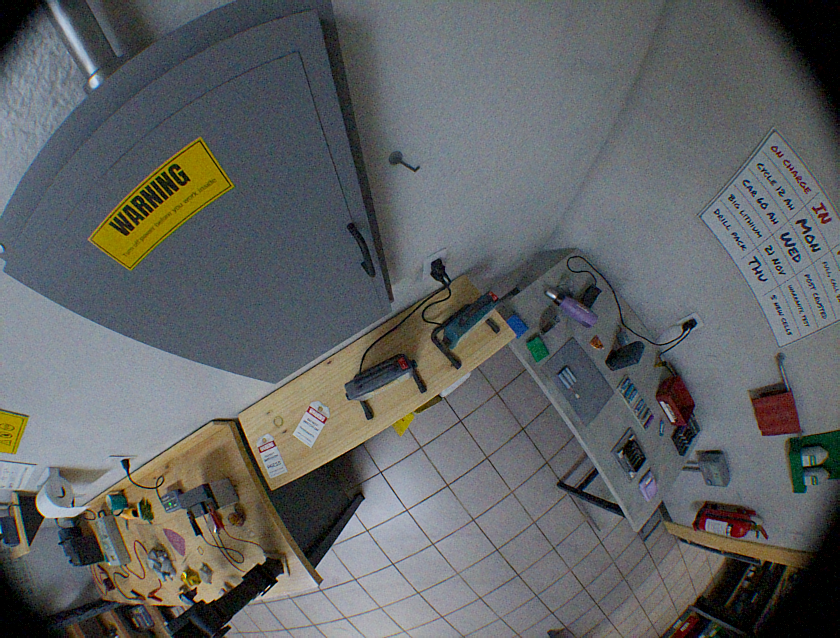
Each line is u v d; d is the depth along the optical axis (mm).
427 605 925
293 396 693
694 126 274
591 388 756
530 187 589
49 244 54
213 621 146
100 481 388
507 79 260
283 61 88
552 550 1009
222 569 439
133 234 105
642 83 331
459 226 561
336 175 182
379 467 1359
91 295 101
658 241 612
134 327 152
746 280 311
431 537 1153
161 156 87
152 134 74
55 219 51
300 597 948
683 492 710
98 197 70
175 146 89
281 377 430
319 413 669
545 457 1292
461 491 1265
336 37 103
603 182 706
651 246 650
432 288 780
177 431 523
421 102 248
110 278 109
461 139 336
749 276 296
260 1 57
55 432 166
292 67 94
